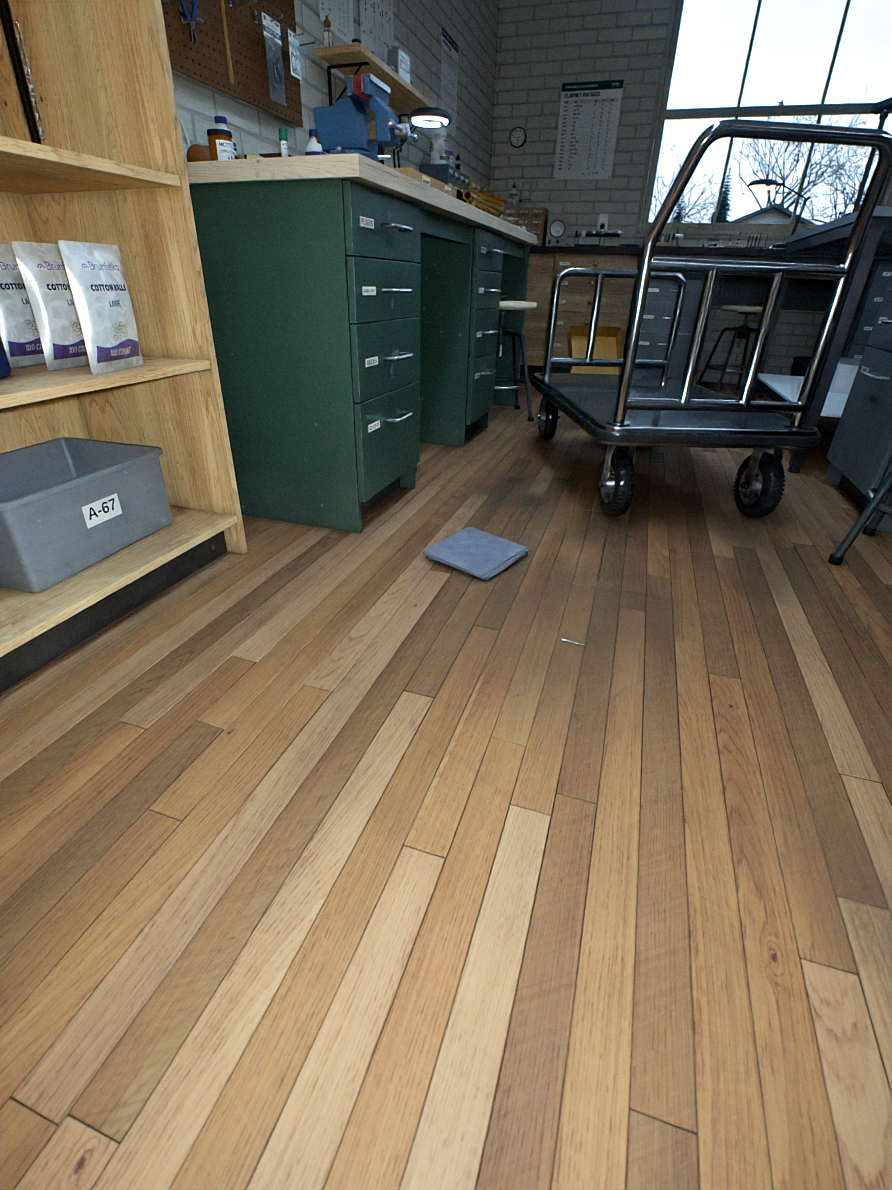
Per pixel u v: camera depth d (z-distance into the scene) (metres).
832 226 2.142
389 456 1.619
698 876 0.674
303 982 0.561
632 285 3.791
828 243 2.250
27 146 0.779
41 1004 0.535
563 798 0.775
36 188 1.072
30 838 0.696
